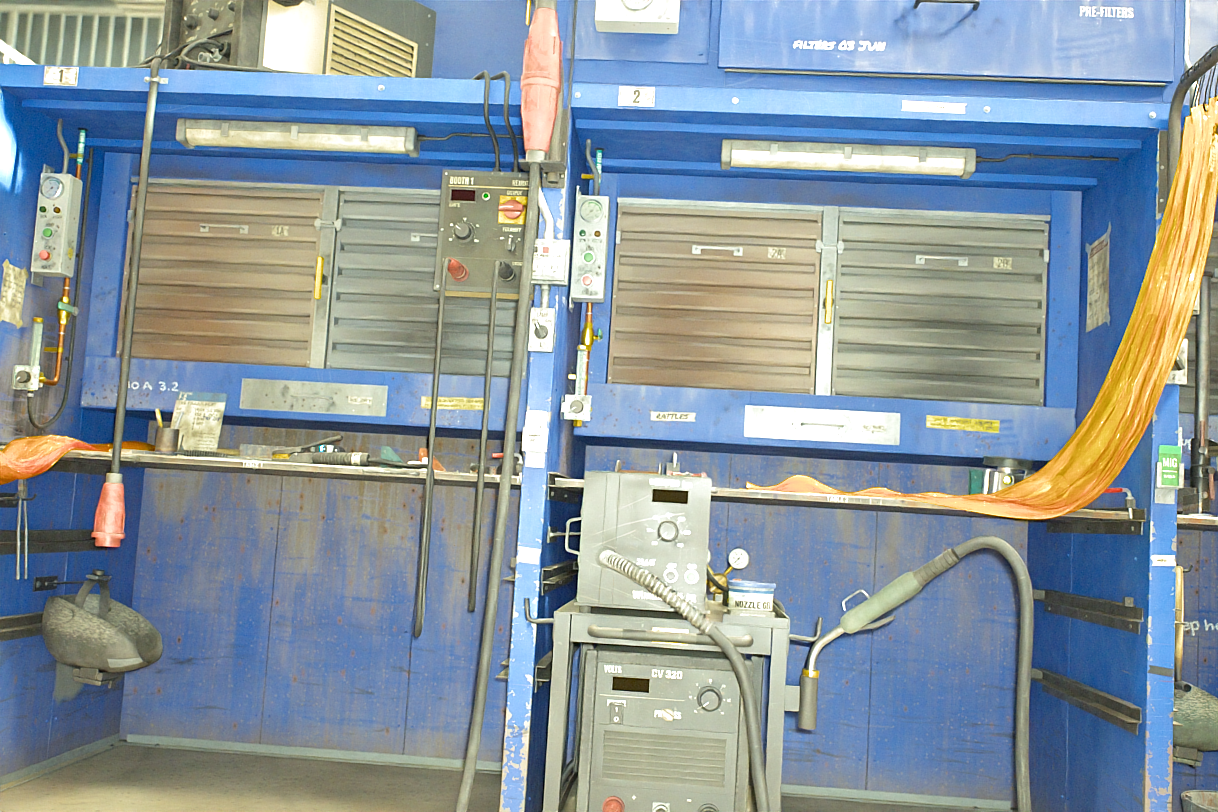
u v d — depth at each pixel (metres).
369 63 3.465
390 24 3.524
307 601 3.908
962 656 3.754
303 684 3.883
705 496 2.347
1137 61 2.850
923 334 3.405
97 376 3.539
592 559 2.350
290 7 3.241
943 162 3.086
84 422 3.580
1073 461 3.329
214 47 3.263
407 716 3.851
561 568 3.291
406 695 3.858
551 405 2.888
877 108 2.898
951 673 3.751
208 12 3.240
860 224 3.449
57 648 3.278
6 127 3.096
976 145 2.998
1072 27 2.868
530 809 2.942
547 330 2.855
